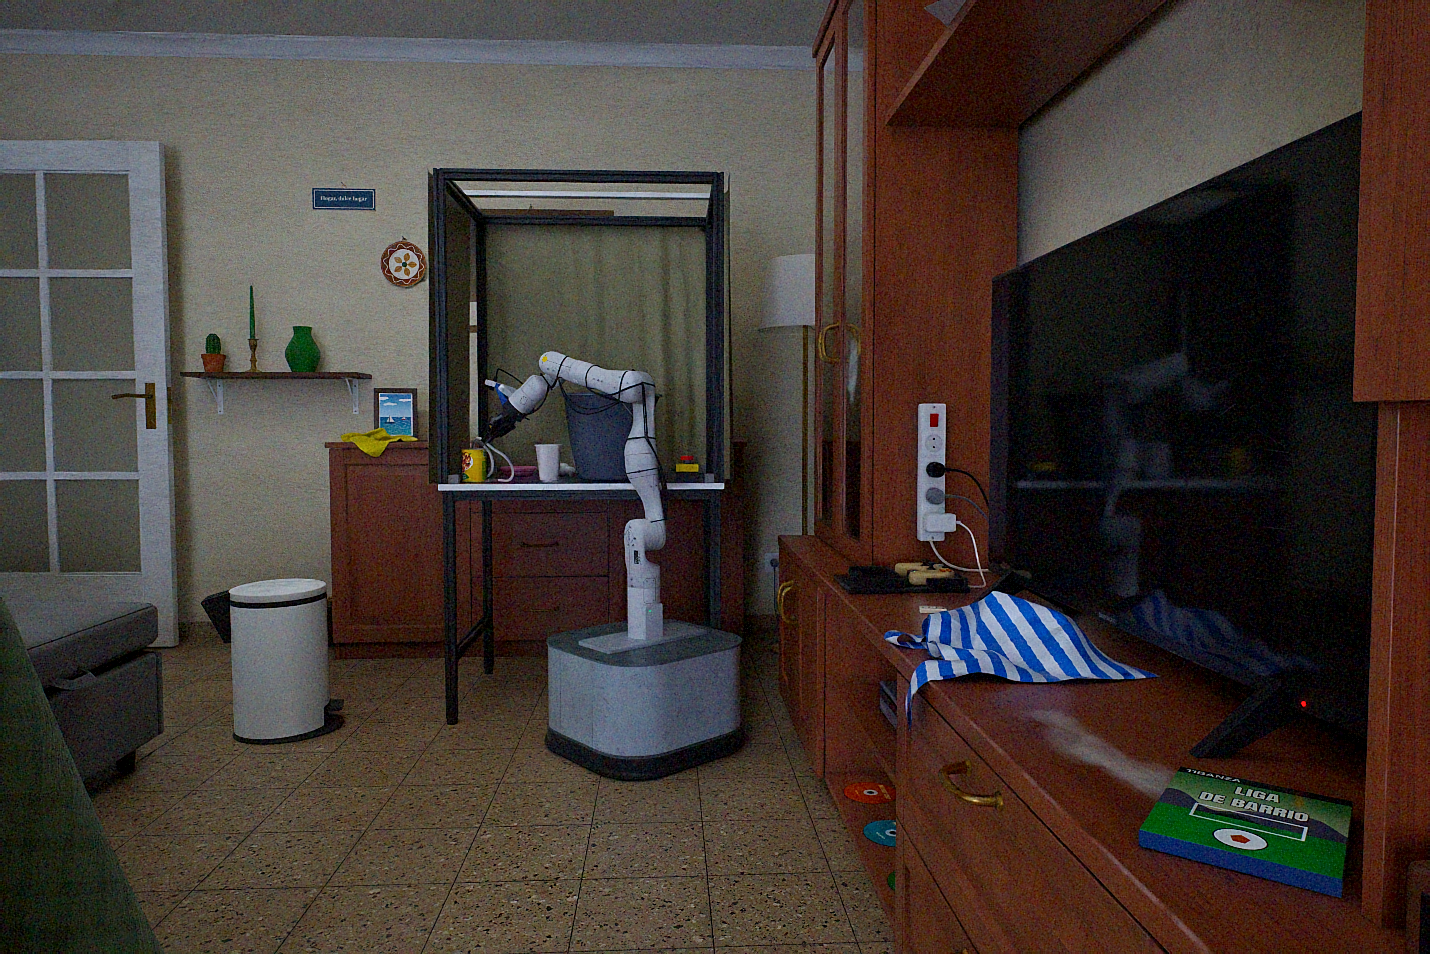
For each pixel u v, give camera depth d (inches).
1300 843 27.78
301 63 149.30
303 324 151.30
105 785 89.80
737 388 155.86
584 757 94.24
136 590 144.50
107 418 143.77
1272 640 37.11
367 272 151.48
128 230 142.45
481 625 123.03
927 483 81.64
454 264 118.61
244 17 140.10
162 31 145.03
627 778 90.62
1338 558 33.46
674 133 153.21
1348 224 32.90
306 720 103.41
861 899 68.01
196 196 149.37
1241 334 39.03
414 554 137.04
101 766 85.90
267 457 152.01
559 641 99.95
